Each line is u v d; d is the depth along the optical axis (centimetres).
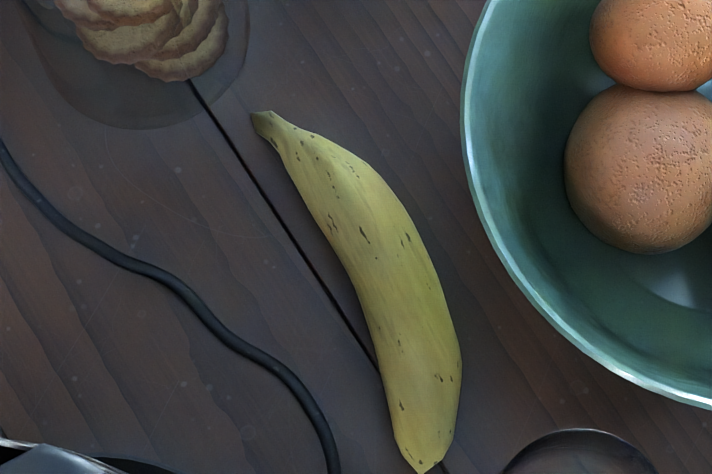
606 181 68.6
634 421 73.0
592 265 73.4
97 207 75.6
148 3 72.7
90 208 75.6
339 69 77.5
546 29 71.9
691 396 63.1
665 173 67.8
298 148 73.4
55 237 75.2
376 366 73.9
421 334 70.5
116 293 74.5
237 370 73.5
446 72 77.5
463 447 72.6
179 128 76.7
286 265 74.9
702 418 73.0
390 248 71.5
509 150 70.8
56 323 74.1
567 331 63.7
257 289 74.6
